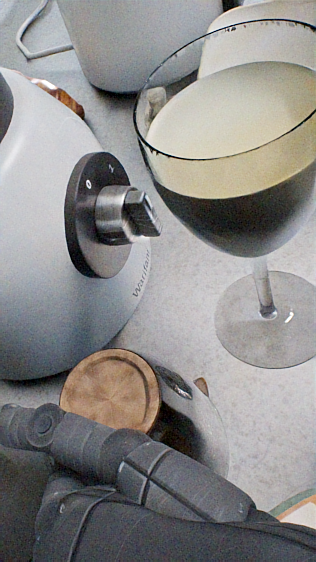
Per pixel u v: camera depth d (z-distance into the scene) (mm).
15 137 234
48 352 294
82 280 269
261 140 170
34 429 156
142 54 416
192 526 110
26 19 603
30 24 606
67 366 310
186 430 211
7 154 230
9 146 232
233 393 280
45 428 153
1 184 227
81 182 247
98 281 280
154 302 331
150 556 108
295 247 315
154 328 320
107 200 257
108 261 275
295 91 176
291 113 171
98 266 265
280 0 360
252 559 98
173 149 183
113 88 455
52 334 282
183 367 299
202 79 196
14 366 304
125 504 121
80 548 117
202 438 221
